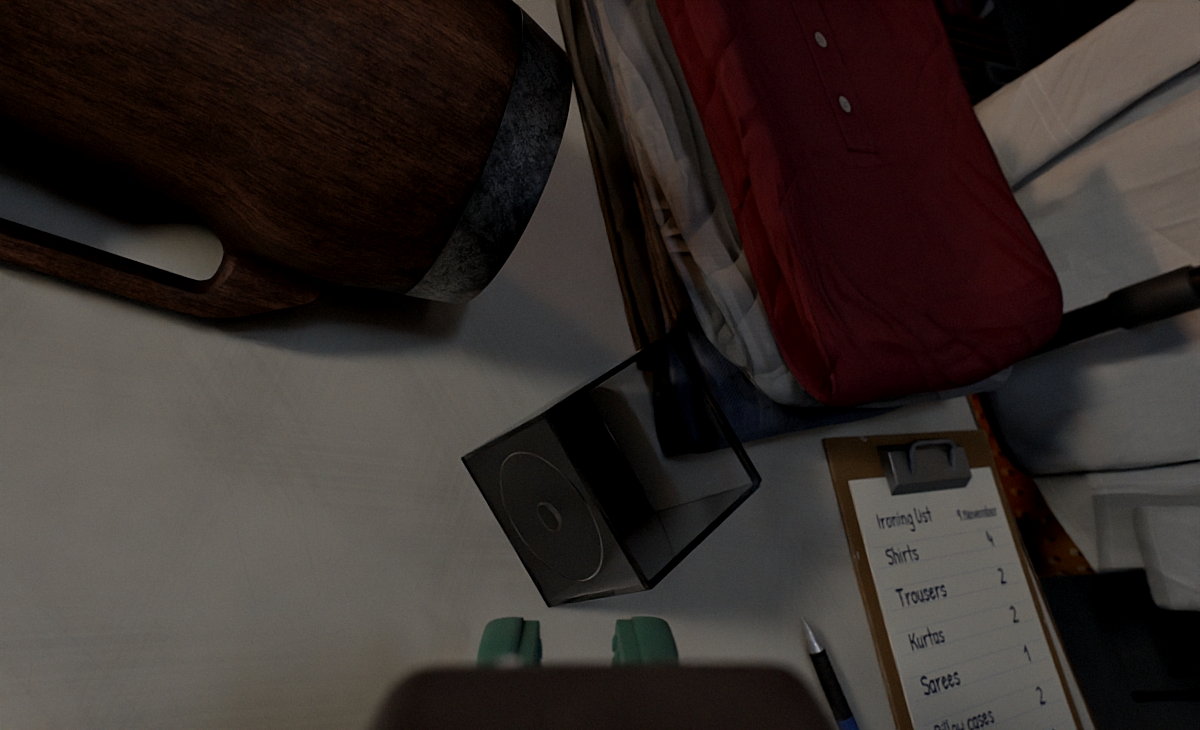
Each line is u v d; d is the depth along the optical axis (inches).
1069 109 28.38
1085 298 28.80
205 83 9.39
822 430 19.70
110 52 9.15
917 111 20.51
